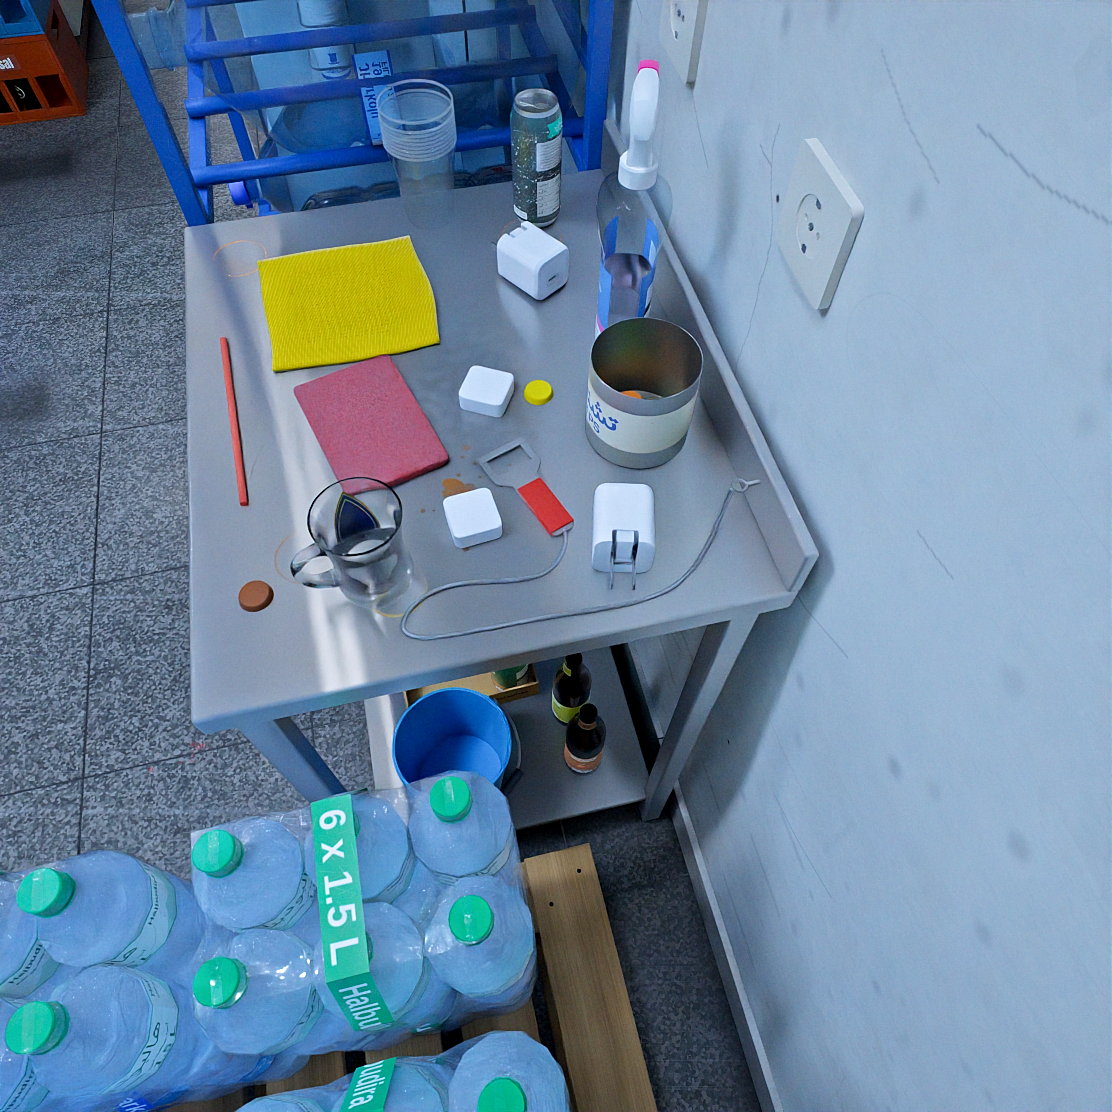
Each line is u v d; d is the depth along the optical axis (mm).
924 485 521
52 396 1910
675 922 1340
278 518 724
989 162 412
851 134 523
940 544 517
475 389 778
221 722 638
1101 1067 465
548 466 756
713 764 1137
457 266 895
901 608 577
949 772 558
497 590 688
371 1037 917
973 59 409
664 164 862
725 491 743
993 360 437
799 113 580
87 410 1889
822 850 809
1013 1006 539
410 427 766
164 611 1625
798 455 688
